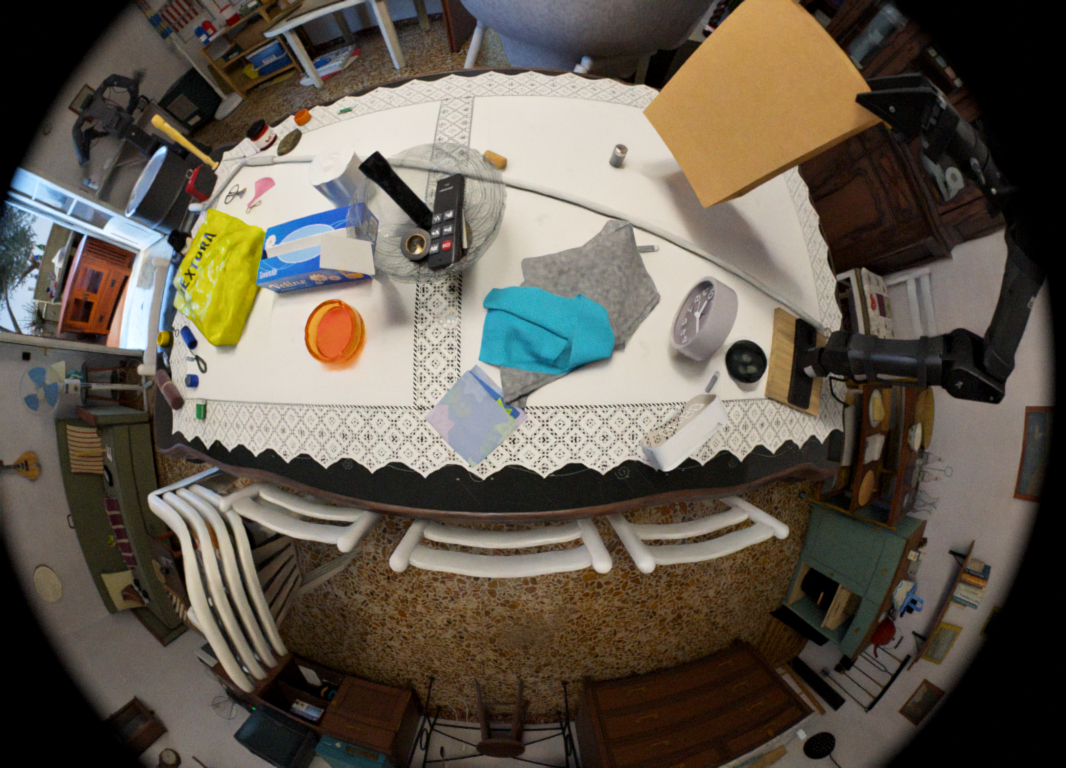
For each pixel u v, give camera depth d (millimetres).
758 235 503
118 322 1301
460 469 487
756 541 487
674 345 452
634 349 493
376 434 487
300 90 1370
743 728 507
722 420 412
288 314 495
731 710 662
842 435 489
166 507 440
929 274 521
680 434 411
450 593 1253
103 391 999
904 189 414
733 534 544
